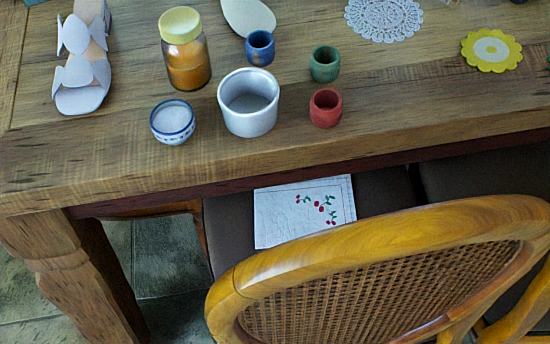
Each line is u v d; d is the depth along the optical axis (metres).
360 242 0.469
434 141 0.796
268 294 0.534
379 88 0.809
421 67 0.827
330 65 0.795
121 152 0.771
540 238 0.564
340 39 0.873
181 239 1.629
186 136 0.751
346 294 0.597
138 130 0.792
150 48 0.888
